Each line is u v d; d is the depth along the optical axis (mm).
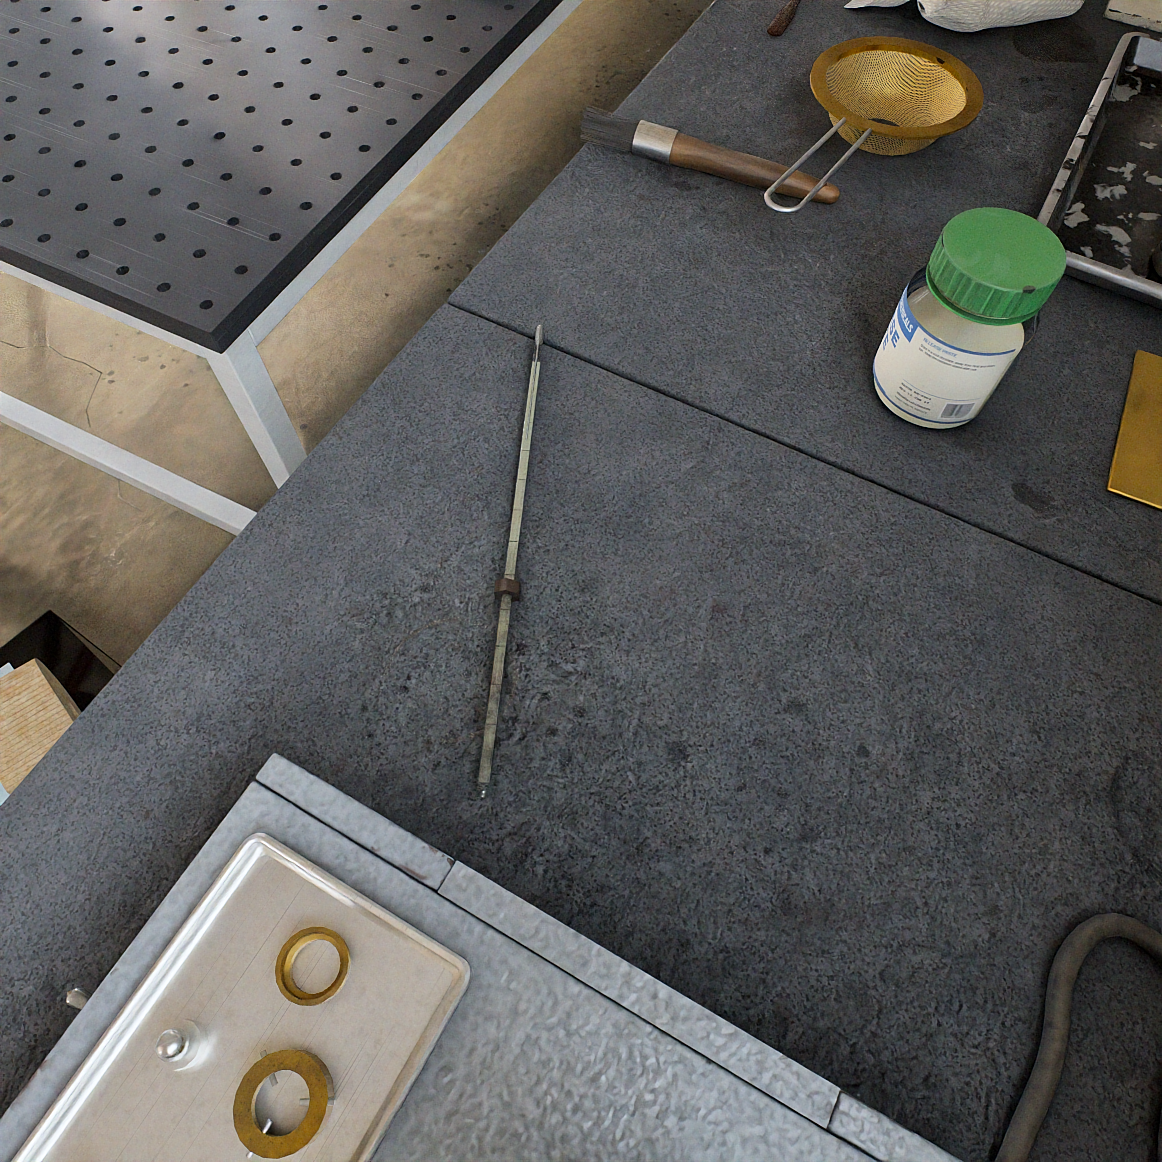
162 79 914
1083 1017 341
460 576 439
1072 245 562
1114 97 642
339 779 387
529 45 1036
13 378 1625
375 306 1722
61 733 827
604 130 593
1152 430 484
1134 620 429
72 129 871
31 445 1547
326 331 1688
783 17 687
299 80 914
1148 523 457
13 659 973
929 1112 325
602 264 551
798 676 413
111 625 1372
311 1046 253
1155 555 447
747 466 474
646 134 582
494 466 473
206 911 269
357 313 1712
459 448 478
